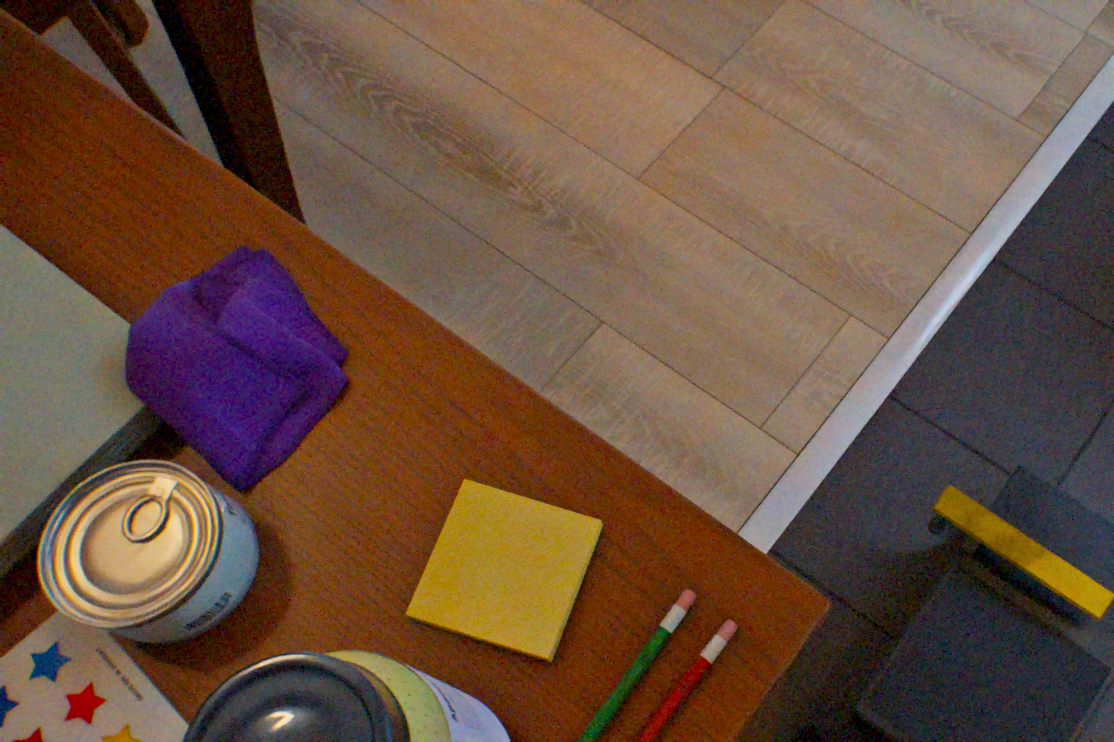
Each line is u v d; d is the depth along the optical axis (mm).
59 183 562
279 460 499
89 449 473
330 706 309
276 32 1618
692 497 1326
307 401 509
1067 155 1533
